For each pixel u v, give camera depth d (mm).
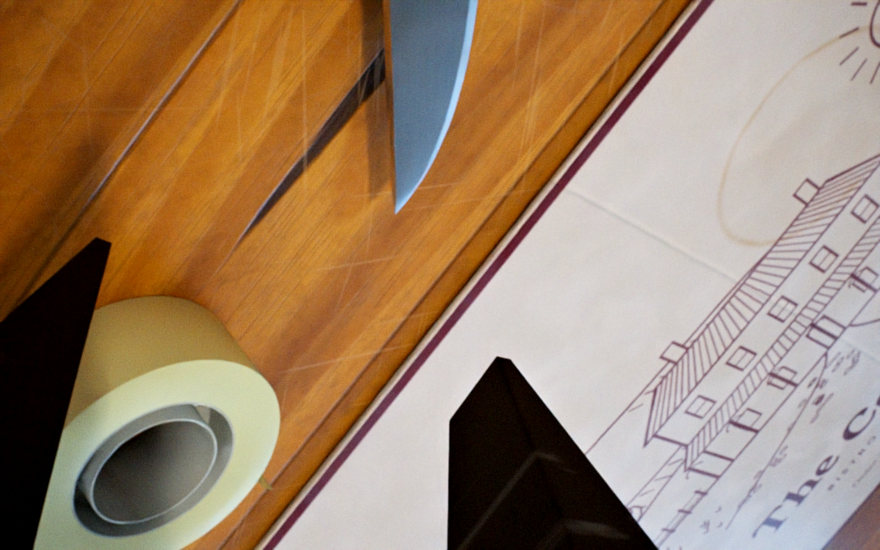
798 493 540
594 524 133
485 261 349
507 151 331
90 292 129
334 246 317
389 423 364
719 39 346
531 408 143
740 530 529
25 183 260
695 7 334
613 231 369
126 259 285
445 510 403
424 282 342
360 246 322
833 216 429
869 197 435
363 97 295
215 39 265
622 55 333
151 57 260
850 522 597
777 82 371
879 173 430
